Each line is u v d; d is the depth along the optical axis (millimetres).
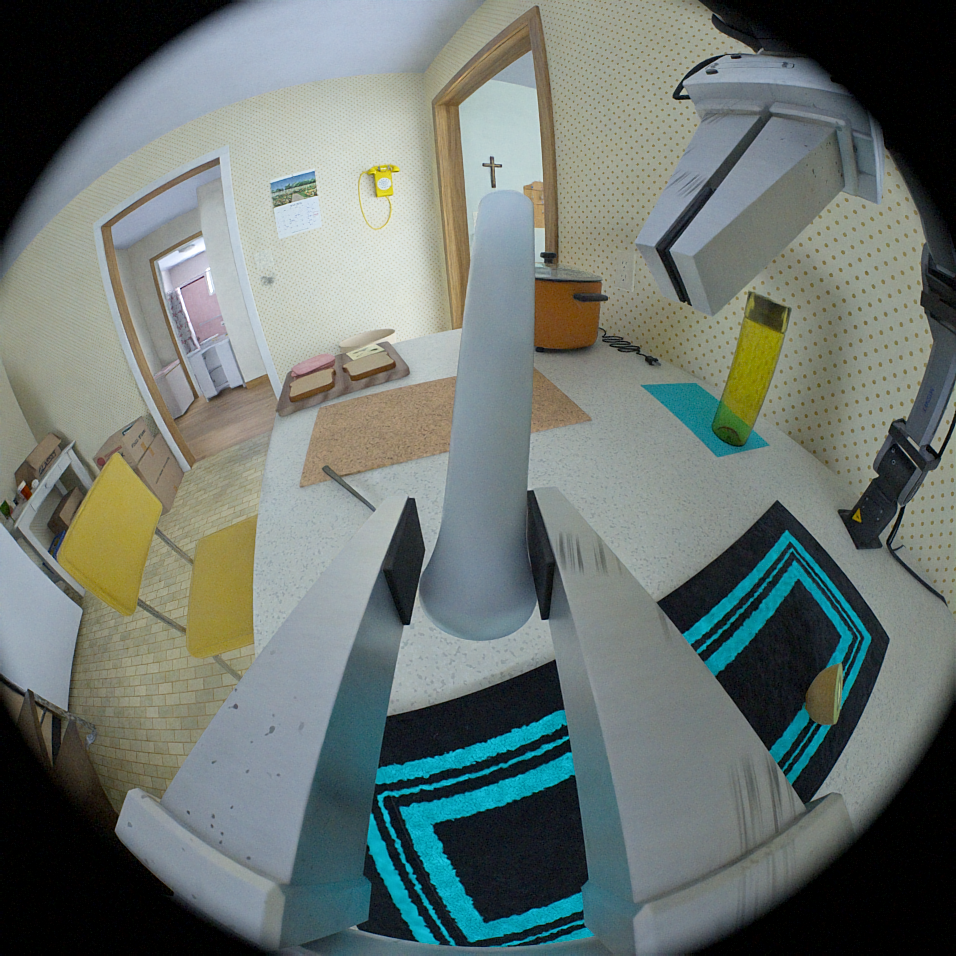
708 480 352
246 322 2429
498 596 75
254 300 1426
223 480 1618
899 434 136
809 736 89
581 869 76
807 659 146
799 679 136
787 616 188
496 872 82
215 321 4757
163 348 2401
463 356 77
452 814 122
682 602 233
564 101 461
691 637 205
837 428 317
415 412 510
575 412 482
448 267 1703
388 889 64
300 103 704
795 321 337
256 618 243
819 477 326
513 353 73
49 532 722
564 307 612
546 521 76
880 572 166
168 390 2361
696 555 271
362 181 1266
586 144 528
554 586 65
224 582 585
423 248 1719
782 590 211
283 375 1809
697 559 268
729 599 223
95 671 479
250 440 1960
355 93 797
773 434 424
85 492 1183
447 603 75
